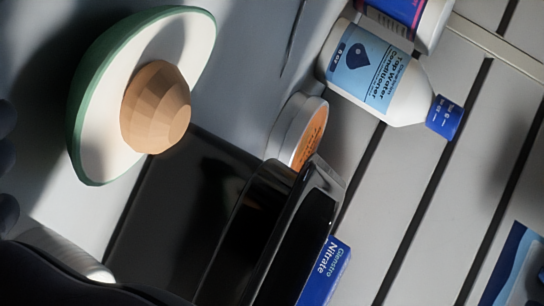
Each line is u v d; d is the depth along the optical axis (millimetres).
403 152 680
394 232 663
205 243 365
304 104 595
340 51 625
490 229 660
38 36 251
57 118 287
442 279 645
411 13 627
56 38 263
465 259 645
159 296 137
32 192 293
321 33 611
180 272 367
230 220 359
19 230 248
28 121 268
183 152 378
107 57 253
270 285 499
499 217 661
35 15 244
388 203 671
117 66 260
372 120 693
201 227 367
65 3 258
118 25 268
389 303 648
